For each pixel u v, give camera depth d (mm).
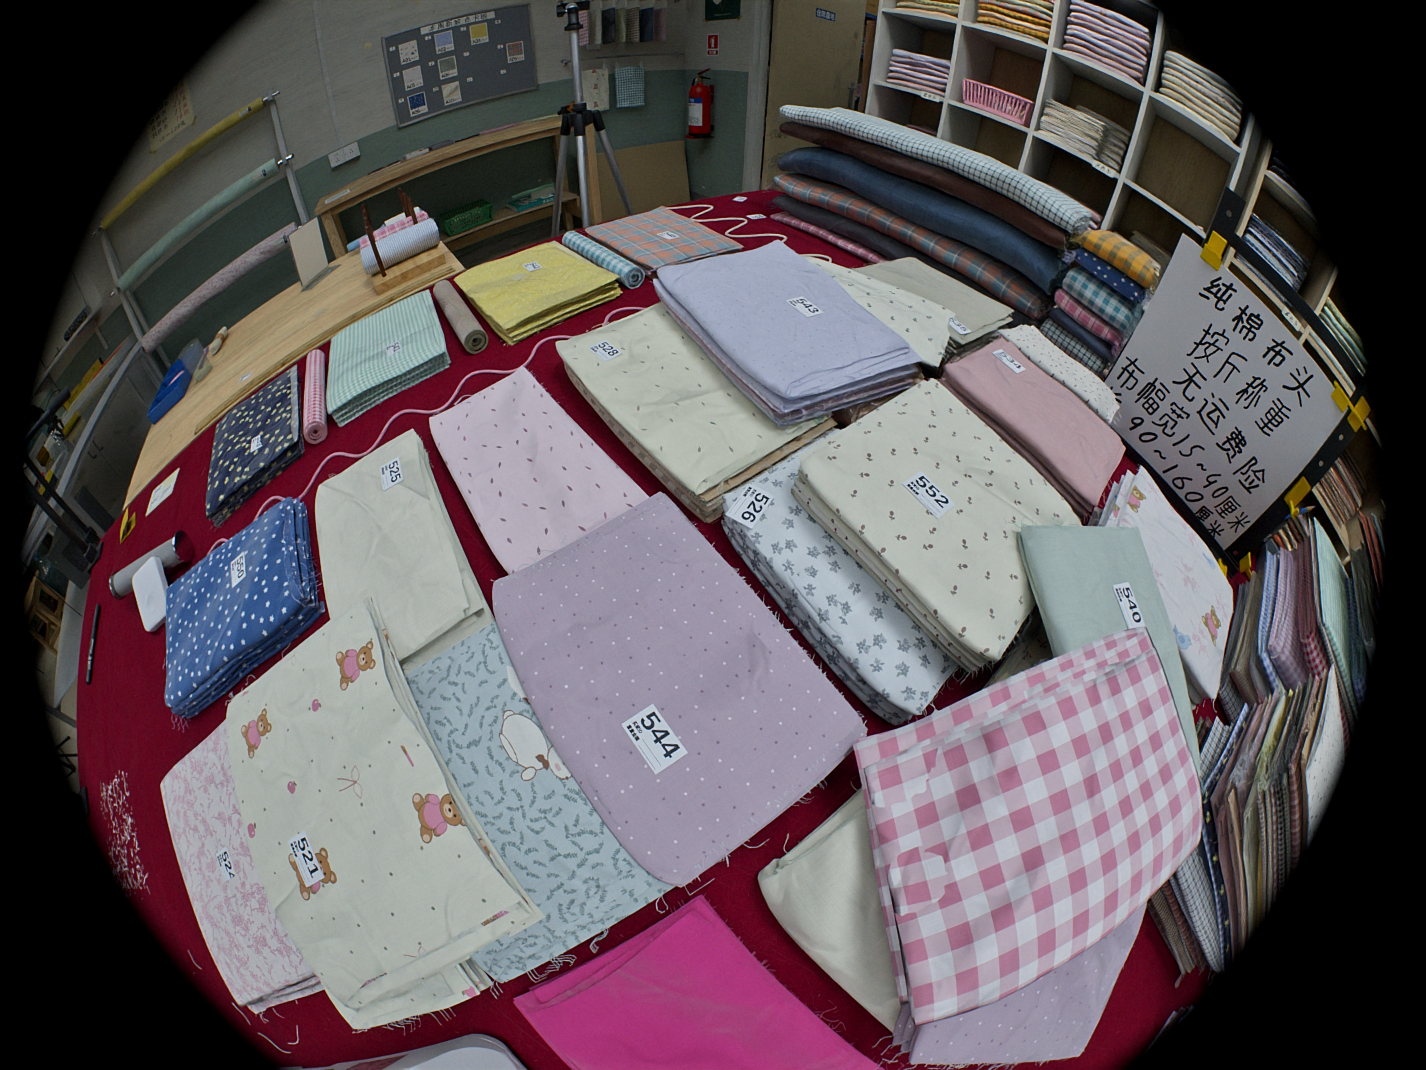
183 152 614
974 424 341
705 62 2005
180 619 258
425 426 452
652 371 433
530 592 295
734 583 306
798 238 746
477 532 375
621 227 701
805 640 327
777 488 352
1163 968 117
